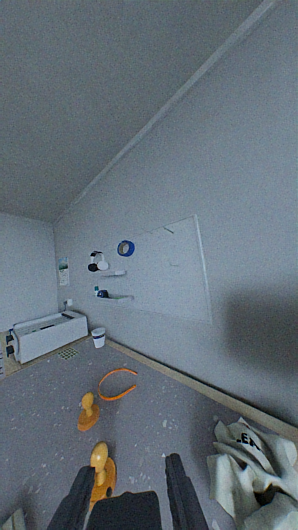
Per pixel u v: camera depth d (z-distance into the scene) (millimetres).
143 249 609
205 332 461
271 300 350
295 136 319
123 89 484
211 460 243
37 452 291
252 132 371
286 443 248
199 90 462
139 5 335
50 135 619
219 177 426
